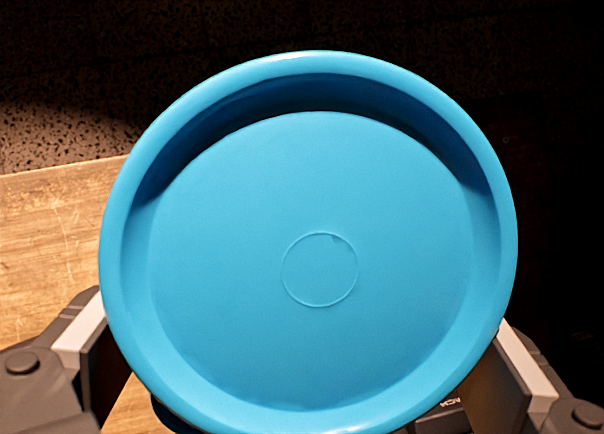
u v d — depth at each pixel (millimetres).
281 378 101
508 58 1527
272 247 93
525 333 613
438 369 106
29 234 502
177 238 93
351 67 88
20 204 498
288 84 89
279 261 94
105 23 1312
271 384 101
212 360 99
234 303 95
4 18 1265
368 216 95
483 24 1504
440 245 100
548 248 610
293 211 93
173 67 1352
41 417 69
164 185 91
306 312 97
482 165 96
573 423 80
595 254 1504
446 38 1486
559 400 85
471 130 94
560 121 1576
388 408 106
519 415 90
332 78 89
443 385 104
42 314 510
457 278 103
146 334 95
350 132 93
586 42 1573
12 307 504
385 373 105
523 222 601
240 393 102
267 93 89
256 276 94
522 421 90
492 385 102
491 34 1511
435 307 103
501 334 107
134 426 535
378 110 94
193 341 97
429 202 98
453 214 100
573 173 1599
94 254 515
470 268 104
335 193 93
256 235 93
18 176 496
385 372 105
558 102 1570
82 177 507
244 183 91
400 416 104
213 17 1361
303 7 1403
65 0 1289
